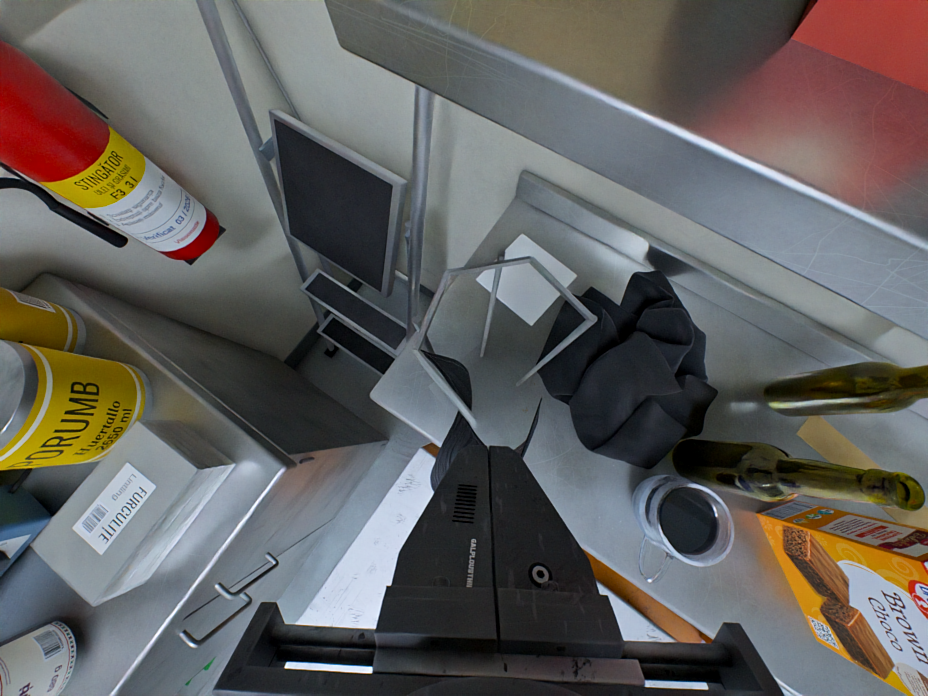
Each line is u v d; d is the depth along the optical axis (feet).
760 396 1.542
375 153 2.446
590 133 0.387
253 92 2.272
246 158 2.479
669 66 0.355
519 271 1.728
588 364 1.540
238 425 1.604
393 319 3.158
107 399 1.407
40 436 1.199
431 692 0.239
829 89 0.344
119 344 1.700
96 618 1.355
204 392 1.708
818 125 0.330
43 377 1.203
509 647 0.285
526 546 0.381
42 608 1.365
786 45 0.364
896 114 0.334
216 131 2.208
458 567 0.358
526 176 1.714
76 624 1.349
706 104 0.339
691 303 1.679
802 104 0.338
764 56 0.359
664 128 0.337
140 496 1.278
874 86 0.346
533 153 1.616
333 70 1.941
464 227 2.609
